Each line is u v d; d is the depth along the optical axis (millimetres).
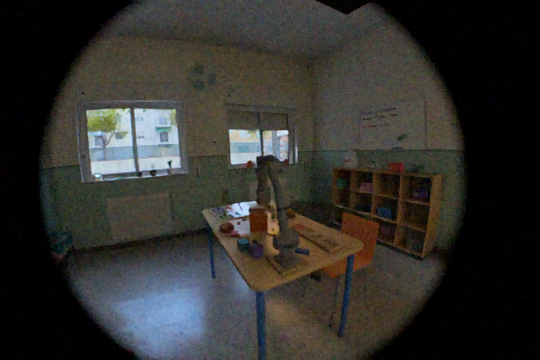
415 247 1847
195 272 1929
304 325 1233
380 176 2285
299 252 941
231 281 1775
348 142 2921
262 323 789
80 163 2161
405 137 2115
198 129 2735
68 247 1673
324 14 2019
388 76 2199
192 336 1168
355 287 1565
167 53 2427
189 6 1815
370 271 1761
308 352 1019
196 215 2859
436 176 1622
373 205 2284
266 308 1421
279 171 923
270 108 3302
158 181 2581
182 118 2711
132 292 1587
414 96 1954
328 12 1975
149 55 2334
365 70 2479
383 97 2312
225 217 1496
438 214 1798
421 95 1876
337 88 2976
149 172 2643
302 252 933
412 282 1492
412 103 1978
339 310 1334
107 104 2273
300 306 1418
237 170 3063
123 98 2277
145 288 1655
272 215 1430
